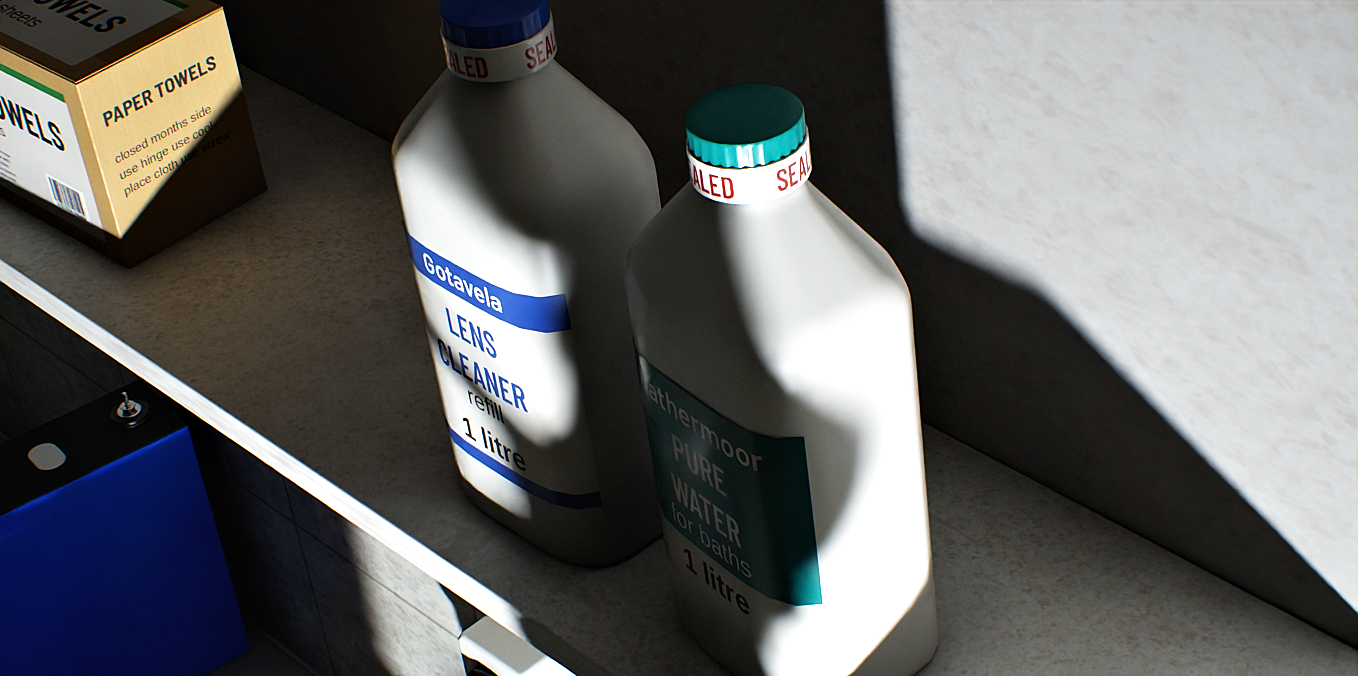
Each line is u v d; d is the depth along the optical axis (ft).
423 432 3.992
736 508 3.242
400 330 4.217
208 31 4.397
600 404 3.534
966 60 3.416
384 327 4.229
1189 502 3.509
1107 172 3.316
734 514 3.254
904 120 3.573
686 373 3.192
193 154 4.467
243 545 6.116
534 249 3.373
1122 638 3.454
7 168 4.611
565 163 3.364
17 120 4.481
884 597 3.324
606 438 3.568
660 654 3.532
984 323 3.657
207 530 6.011
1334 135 2.998
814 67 3.667
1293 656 3.391
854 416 3.143
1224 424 3.380
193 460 5.903
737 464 3.190
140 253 4.460
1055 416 3.637
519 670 4.975
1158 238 3.304
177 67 4.378
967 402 3.776
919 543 3.328
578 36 4.080
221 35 4.419
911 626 3.383
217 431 5.895
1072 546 3.612
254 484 5.881
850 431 3.151
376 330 4.225
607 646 3.557
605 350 3.497
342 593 5.801
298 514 5.772
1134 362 3.455
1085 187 3.361
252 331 4.264
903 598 3.348
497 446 3.666
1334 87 2.963
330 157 4.677
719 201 3.099
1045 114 3.351
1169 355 3.396
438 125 3.437
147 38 4.340
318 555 5.799
